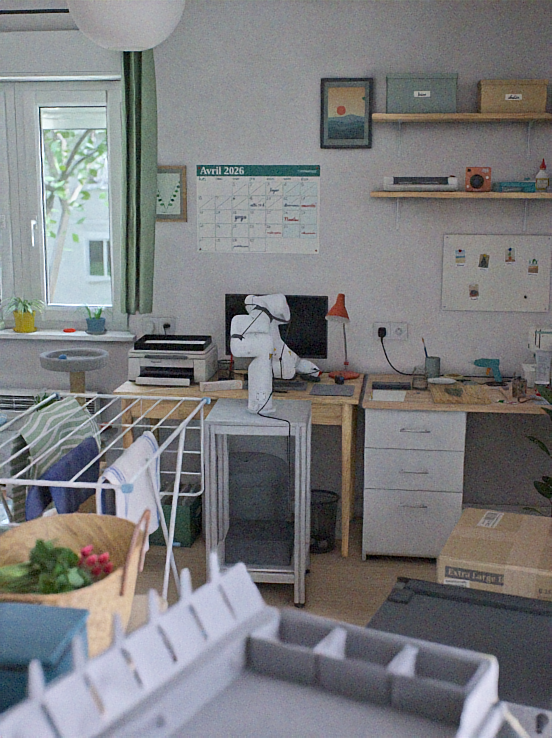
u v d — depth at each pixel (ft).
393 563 14.505
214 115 15.568
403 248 15.558
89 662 4.152
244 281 16.010
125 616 6.751
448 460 14.093
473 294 15.511
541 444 13.304
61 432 10.545
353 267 15.724
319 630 5.009
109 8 10.532
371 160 15.367
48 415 10.500
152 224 15.558
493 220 15.286
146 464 8.886
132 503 9.001
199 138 15.669
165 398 11.540
